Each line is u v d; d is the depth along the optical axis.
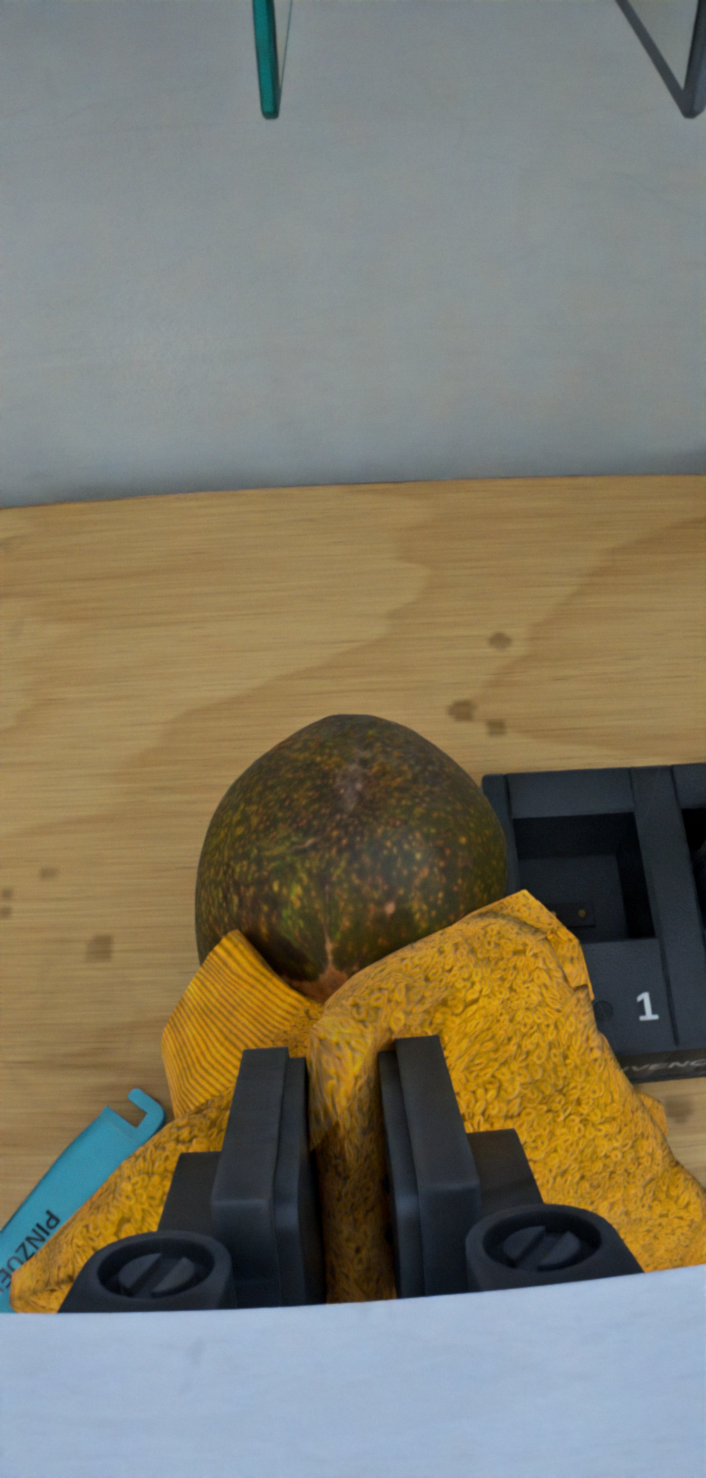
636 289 0.350
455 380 0.386
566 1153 0.143
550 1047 0.141
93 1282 0.079
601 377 0.385
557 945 0.150
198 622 0.373
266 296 0.350
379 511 0.395
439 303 0.355
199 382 0.381
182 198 0.314
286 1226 0.088
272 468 0.422
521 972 0.141
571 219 0.326
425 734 0.349
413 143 0.301
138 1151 0.136
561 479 0.402
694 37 0.175
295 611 0.374
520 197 0.319
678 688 0.355
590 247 0.335
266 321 0.359
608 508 0.394
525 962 0.142
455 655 0.364
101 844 0.333
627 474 0.431
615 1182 0.149
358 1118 0.113
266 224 0.325
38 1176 0.284
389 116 0.293
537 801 0.290
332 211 0.322
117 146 0.296
